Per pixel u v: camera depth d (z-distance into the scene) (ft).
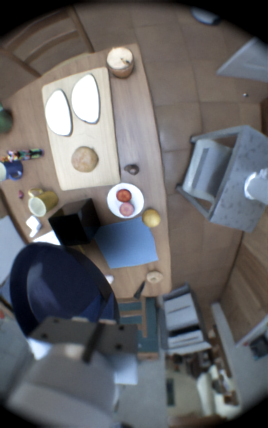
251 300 3.637
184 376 11.851
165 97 2.817
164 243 1.944
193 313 4.443
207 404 7.044
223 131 1.755
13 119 1.232
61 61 2.352
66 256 1.023
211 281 5.906
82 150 1.225
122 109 1.196
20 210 1.871
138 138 1.332
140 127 1.275
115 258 2.148
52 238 2.061
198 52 2.035
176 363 11.621
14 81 2.519
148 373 4.238
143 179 1.540
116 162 1.404
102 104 1.125
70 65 0.952
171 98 2.813
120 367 0.286
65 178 1.522
